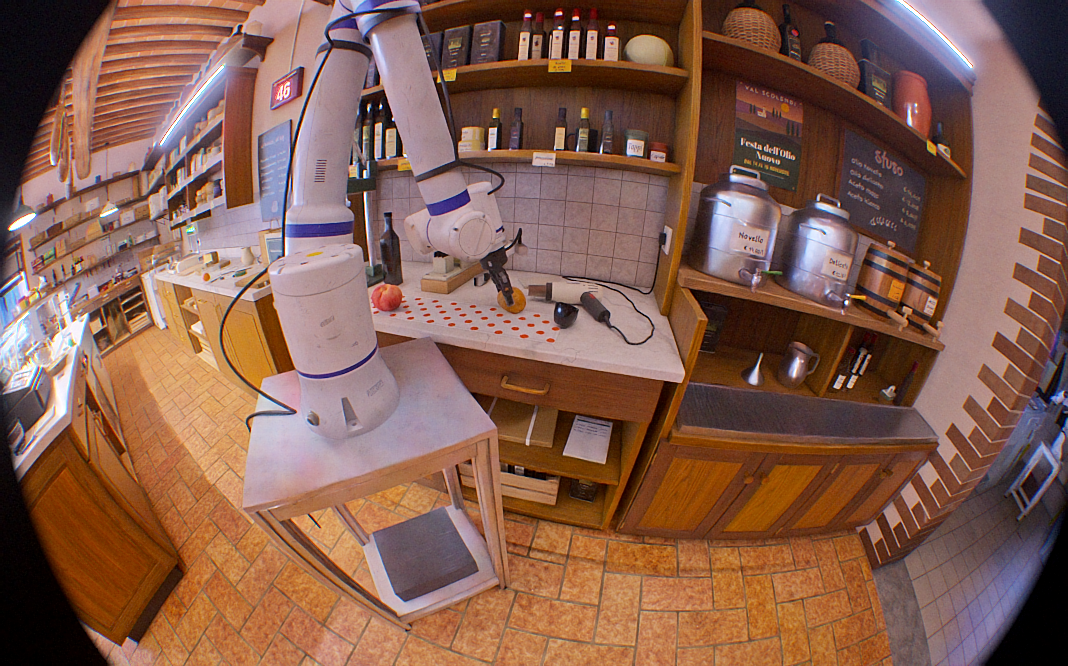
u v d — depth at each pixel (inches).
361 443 16.71
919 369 28.90
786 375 36.94
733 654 22.49
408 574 27.82
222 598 17.61
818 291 29.63
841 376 33.86
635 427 33.72
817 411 30.97
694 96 25.27
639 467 37.89
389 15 10.46
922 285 23.56
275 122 45.95
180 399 51.07
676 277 35.23
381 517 42.83
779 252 39.79
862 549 30.42
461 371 32.22
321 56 12.44
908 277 26.31
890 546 23.70
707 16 25.64
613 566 39.10
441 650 25.00
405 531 33.21
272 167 50.83
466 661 24.16
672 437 29.83
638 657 25.18
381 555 29.24
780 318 44.09
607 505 41.73
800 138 30.76
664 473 32.87
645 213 42.85
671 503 35.61
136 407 39.02
